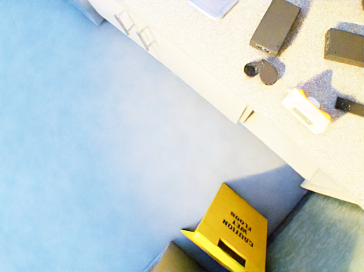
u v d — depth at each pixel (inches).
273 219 60.91
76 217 64.05
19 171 65.83
